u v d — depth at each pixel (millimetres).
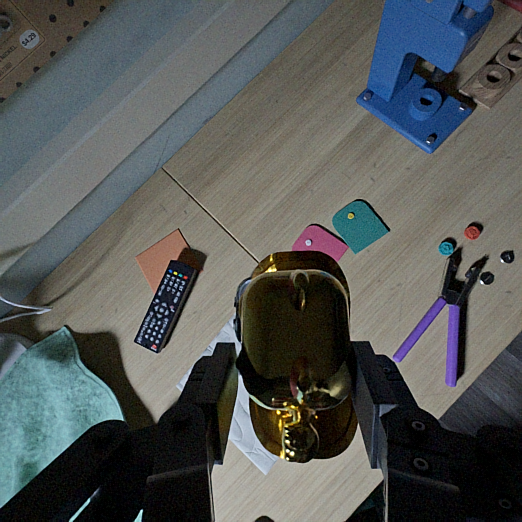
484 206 565
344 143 629
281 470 522
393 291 556
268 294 118
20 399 581
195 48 500
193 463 75
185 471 68
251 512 515
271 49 679
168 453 78
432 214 575
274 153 646
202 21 487
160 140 634
